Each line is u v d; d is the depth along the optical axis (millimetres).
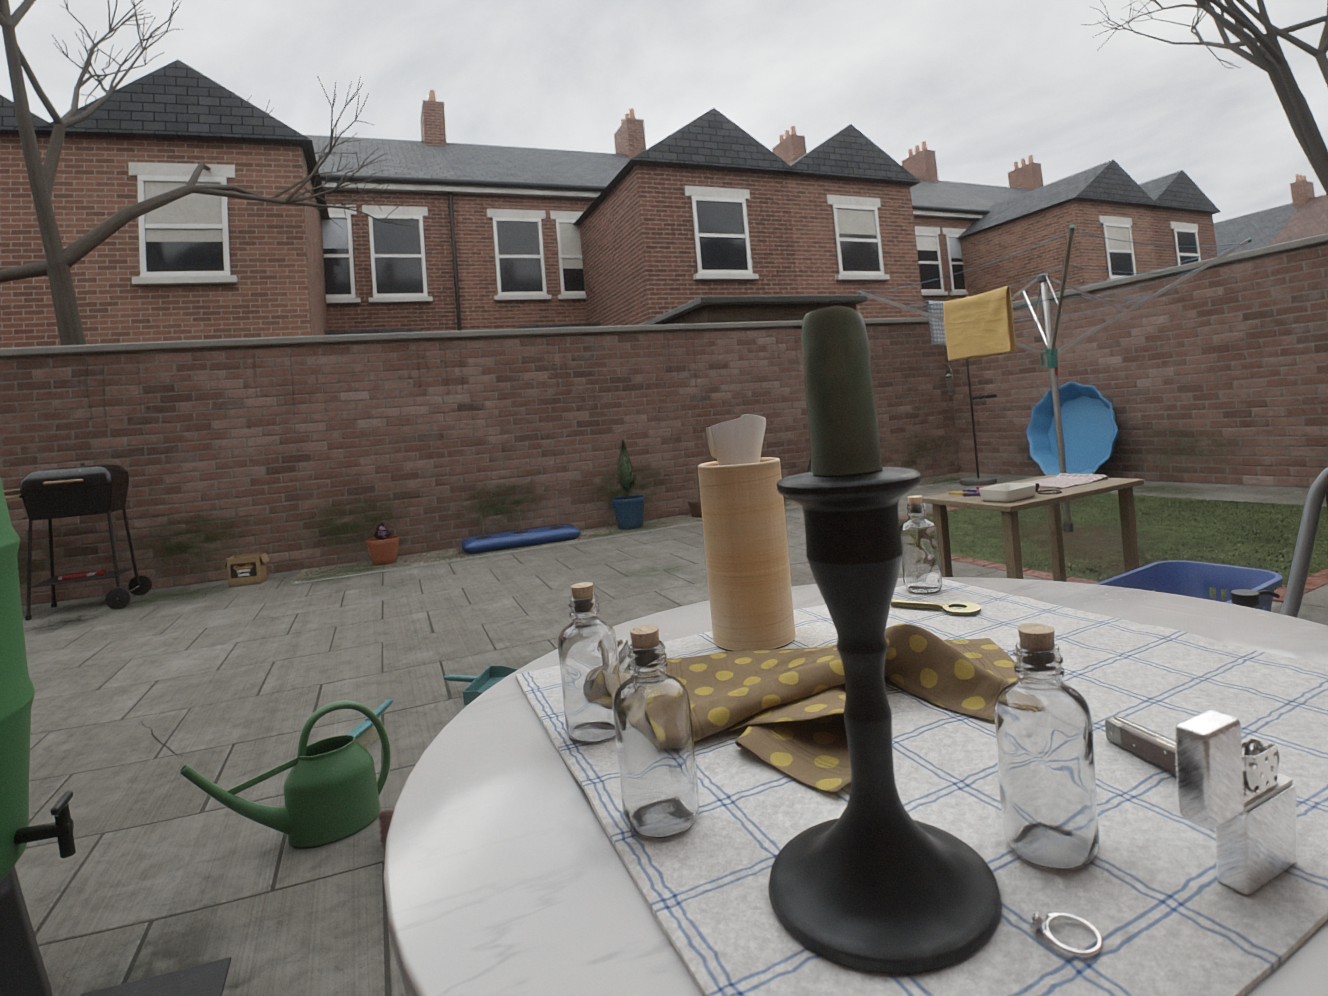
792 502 6651
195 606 4129
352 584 4478
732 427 622
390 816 1533
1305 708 387
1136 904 255
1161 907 251
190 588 4715
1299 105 5840
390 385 5516
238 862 1471
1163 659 484
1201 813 244
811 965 244
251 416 5099
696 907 282
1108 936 241
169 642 3344
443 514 5616
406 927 284
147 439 4811
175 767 1955
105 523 4672
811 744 407
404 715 2271
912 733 414
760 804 355
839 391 275
